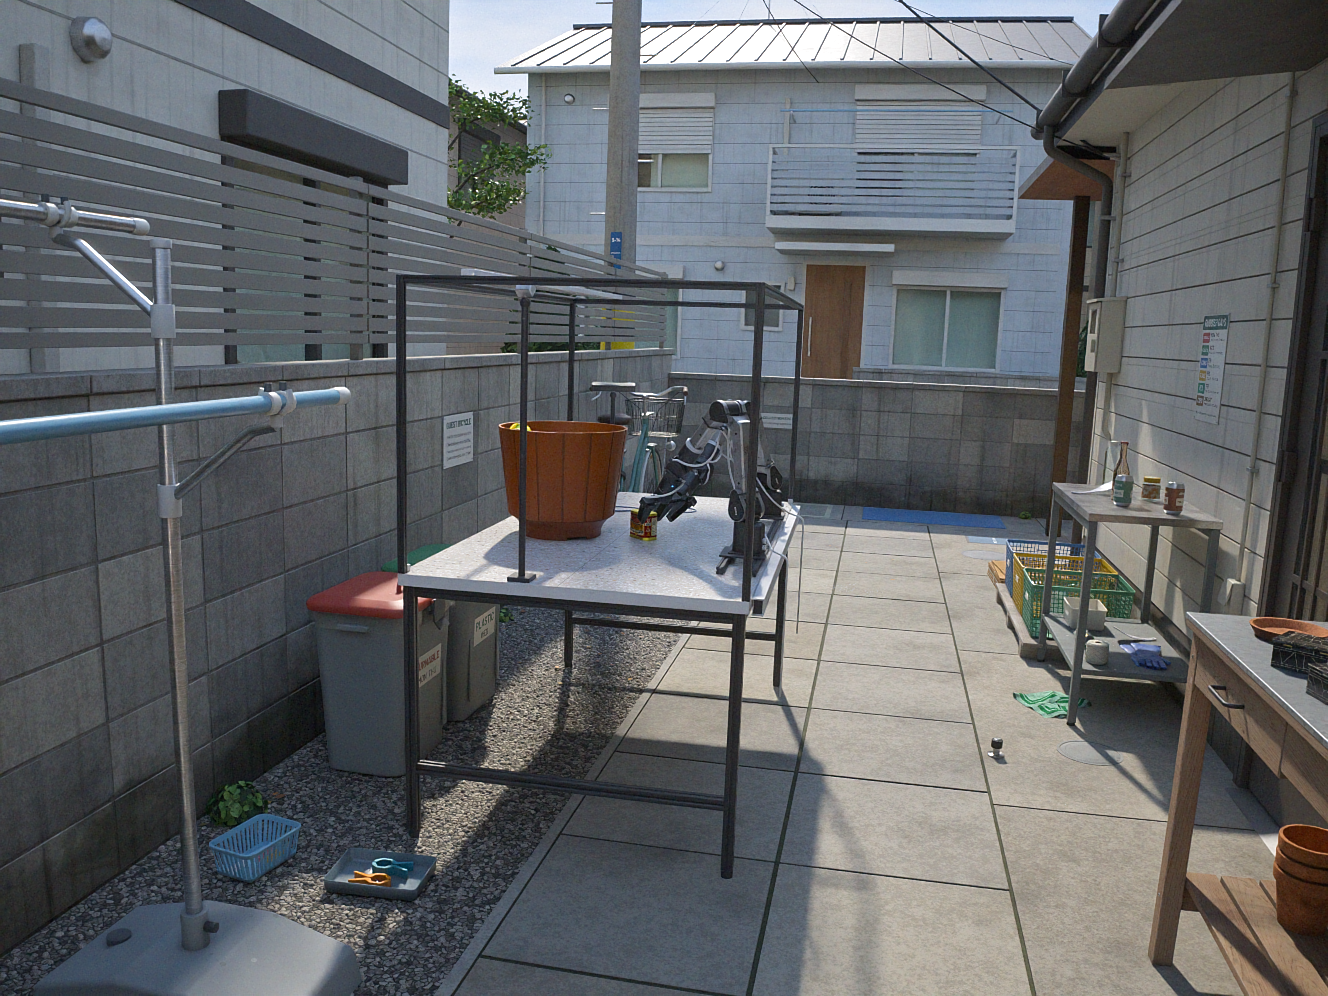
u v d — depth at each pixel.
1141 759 3.483
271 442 3.093
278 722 3.227
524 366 2.556
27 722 2.215
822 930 2.419
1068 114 5.456
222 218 2.829
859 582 5.954
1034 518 8.371
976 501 8.479
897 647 4.712
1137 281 5.126
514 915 2.440
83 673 2.378
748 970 2.254
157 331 1.832
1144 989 2.202
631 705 3.879
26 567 2.190
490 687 3.875
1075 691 3.759
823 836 2.889
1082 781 3.295
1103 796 3.185
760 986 2.197
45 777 2.275
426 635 3.233
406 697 2.736
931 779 3.287
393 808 2.972
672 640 4.722
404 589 2.688
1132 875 2.698
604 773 3.263
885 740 3.602
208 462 1.863
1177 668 3.775
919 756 3.469
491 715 3.727
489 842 2.787
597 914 2.459
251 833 2.674
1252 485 3.344
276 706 3.211
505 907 2.471
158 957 1.998
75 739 2.367
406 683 2.730
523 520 2.620
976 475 8.447
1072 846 2.856
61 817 2.329
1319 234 2.954
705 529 3.425
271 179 3.044
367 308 3.698
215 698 2.896
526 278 2.489
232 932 2.099
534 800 3.061
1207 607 3.618
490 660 3.843
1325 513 2.801
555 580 2.659
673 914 2.470
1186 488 4.105
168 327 1.839
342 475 3.528
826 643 4.741
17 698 2.184
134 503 2.518
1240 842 2.889
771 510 3.561
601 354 6.647
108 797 2.482
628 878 2.630
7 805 2.169
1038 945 2.370
